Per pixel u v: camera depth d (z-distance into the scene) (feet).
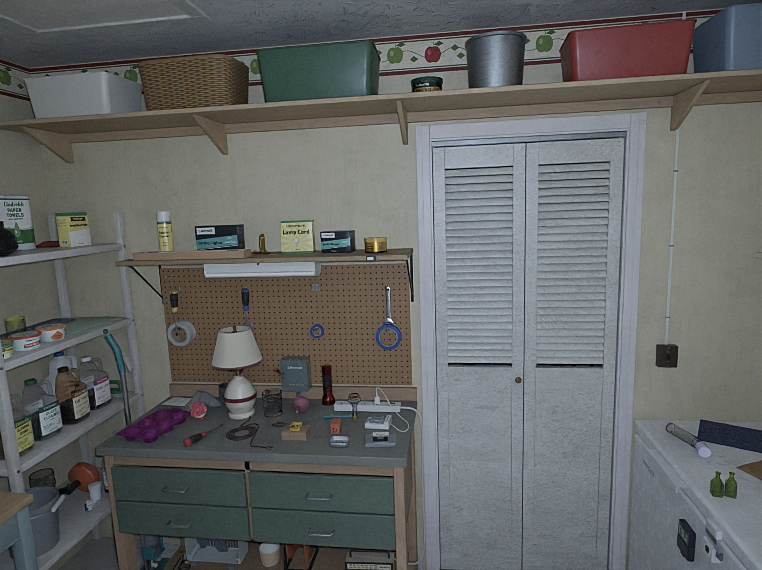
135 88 7.006
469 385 7.449
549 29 6.467
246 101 6.786
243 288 7.457
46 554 6.316
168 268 7.673
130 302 7.827
